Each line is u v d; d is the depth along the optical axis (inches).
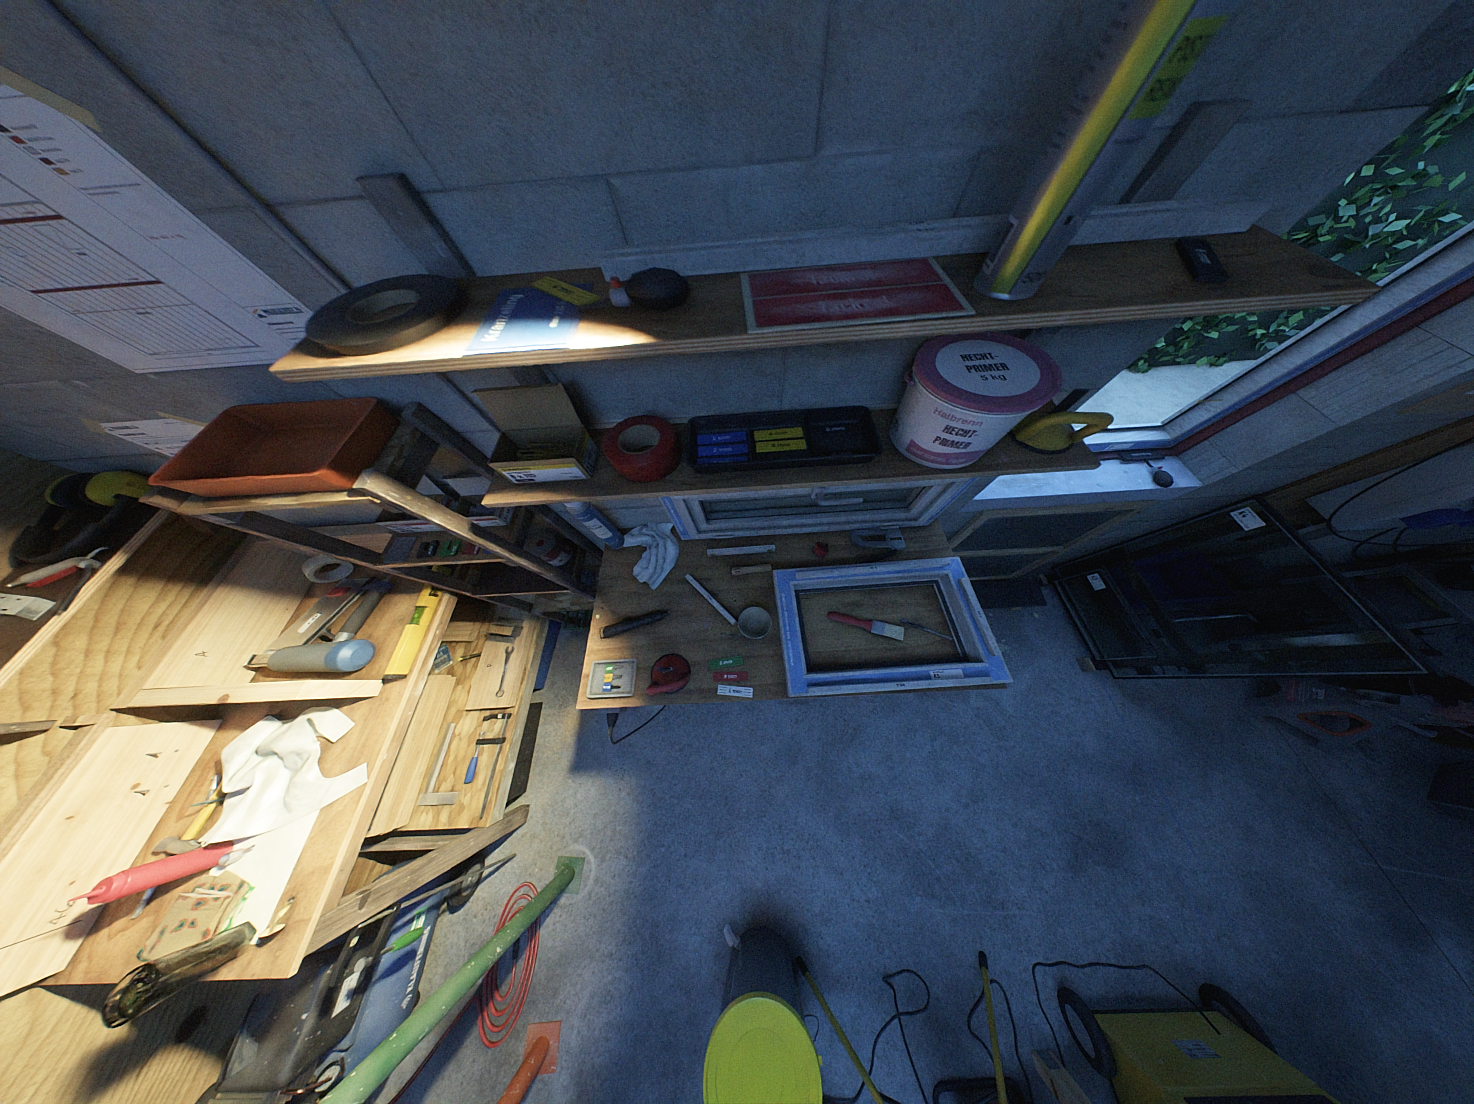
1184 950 47.22
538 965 49.66
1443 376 29.29
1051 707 62.64
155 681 34.04
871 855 53.78
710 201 16.12
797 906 51.34
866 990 46.89
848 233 15.94
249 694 32.40
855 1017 45.76
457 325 15.28
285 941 29.07
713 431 27.38
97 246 16.61
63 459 30.51
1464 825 52.03
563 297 15.54
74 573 28.39
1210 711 61.06
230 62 12.04
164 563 36.43
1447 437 36.01
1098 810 55.08
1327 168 16.04
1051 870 51.88
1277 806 54.22
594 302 15.69
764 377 25.64
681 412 28.57
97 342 20.92
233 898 30.18
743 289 15.36
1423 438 36.17
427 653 42.98
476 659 62.38
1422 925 47.33
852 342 23.29
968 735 61.12
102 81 12.29
